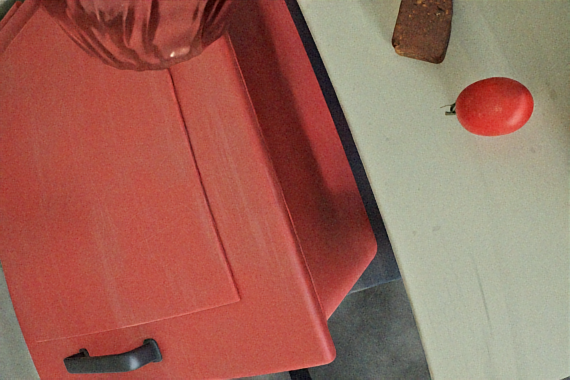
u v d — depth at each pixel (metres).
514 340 0.188
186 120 0.292
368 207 0.562
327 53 0.223
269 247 0.270
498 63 0.186
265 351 0.275
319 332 0.260
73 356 0.343
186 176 0.287
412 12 0.190
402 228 0.212
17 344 0.453
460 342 0.201
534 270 0.183
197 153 0.289
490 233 0.193
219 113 0.280
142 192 0.305
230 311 0.284
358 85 0.218
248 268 0.277
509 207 0.189
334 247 0.373
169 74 0.293
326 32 0.223
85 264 0.340
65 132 0.345
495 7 0.183
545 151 0.179
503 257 0.191
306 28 0.584
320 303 0.276
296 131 0.391
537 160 0.181
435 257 0.206
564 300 0.175
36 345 0.407
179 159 0.289
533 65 0.178
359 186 0.565
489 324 0.194
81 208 0.338
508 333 0.189
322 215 0.373
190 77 0.289
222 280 0.280
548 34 0.171
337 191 0.452
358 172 0.565
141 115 0.303
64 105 0.345
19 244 0.394
